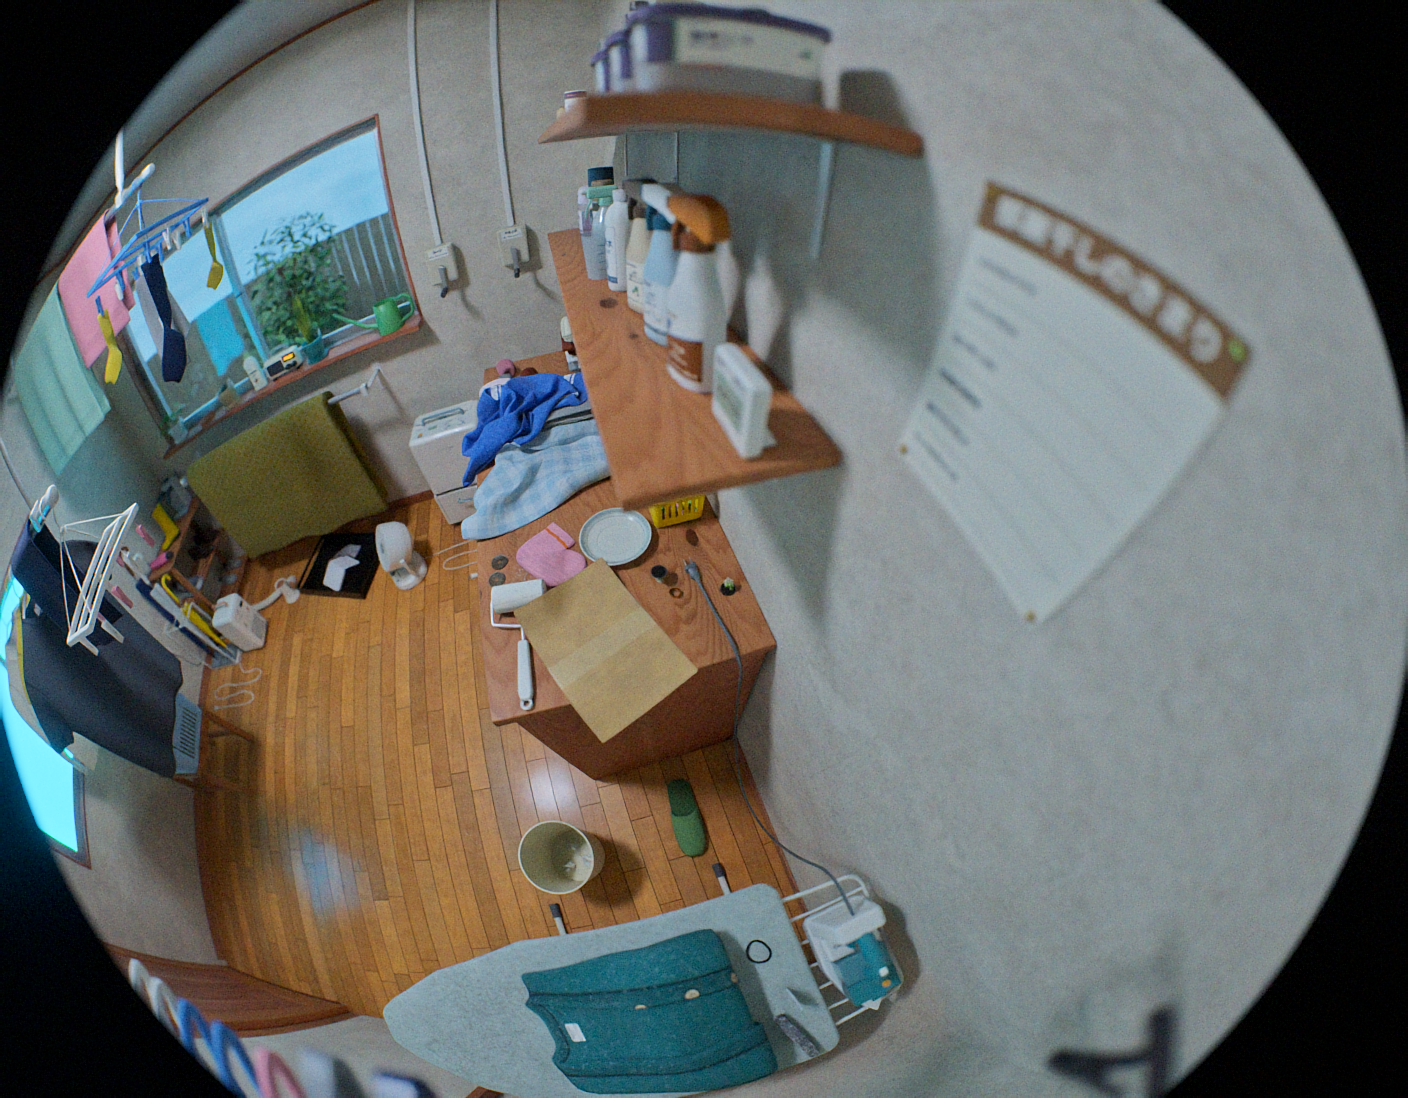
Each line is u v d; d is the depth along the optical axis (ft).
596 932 1.632
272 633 4.977
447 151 2.998
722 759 4.561
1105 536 0.602
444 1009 1.172
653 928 1.664
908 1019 1.427
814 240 1.176
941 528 1.089
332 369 4.375
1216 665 0.367
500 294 4.746
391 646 5.121
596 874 3.568
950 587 1.102
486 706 4.771
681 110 0.527
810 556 1.918
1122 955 0.390
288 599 5.301
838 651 1.859
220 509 4.062
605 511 3.093
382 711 4.556
